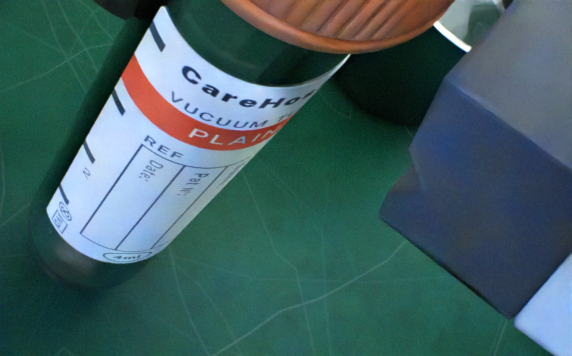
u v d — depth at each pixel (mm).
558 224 51
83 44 121
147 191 80
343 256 124
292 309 120
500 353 127
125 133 75
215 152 73
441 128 52
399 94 126
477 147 51
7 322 108
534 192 50
